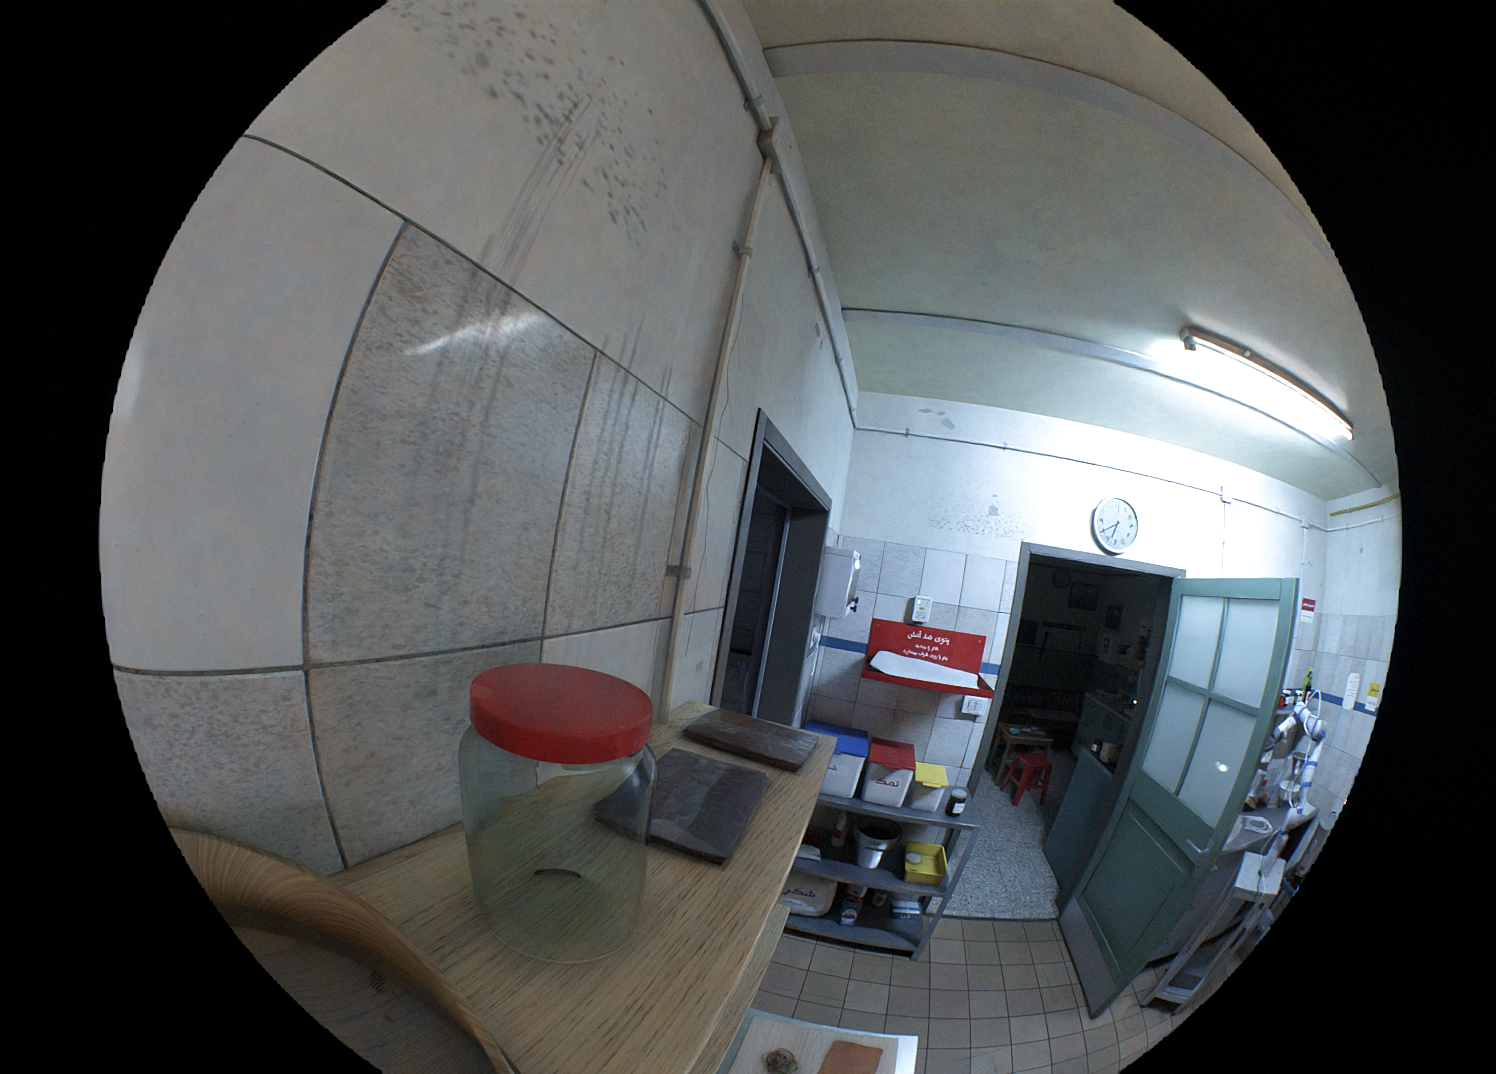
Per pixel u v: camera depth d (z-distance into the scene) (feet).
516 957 0.465
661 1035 0.377
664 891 0.770
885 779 5.392
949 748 6.145
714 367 1.845
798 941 5.215
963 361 5.185
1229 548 4.740
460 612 0.827
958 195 2.487
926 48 1.251
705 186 1.432
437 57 0.318
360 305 0.481
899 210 2.855
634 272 1.187
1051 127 1.502
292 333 0.376
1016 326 4.005
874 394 6.960
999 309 3.827
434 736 0.756
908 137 2.062
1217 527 4.865
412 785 0.682
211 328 0.221
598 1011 0.401
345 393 0.506
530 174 0.711
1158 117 0.859
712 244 1.601
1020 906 5.652
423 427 0.679
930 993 3.834
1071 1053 1.493
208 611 0.292
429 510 0.725
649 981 0.500
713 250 1.620
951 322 4.313
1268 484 4.381
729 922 0.701
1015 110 1.502
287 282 0.331
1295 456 3.261
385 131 0.348
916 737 6.327
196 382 0.224
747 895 0.800
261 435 0.370
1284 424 2.867
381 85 0.262
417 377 0.640
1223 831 2.235
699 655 2.179
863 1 1.015
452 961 0.390
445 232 0.586
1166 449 5.302
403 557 0.678
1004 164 2.011
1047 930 4.741
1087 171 1.713
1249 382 2.739
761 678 5.524
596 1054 0.303
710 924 0.687
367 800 0.564
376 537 0.616
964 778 6.010
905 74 1.522
